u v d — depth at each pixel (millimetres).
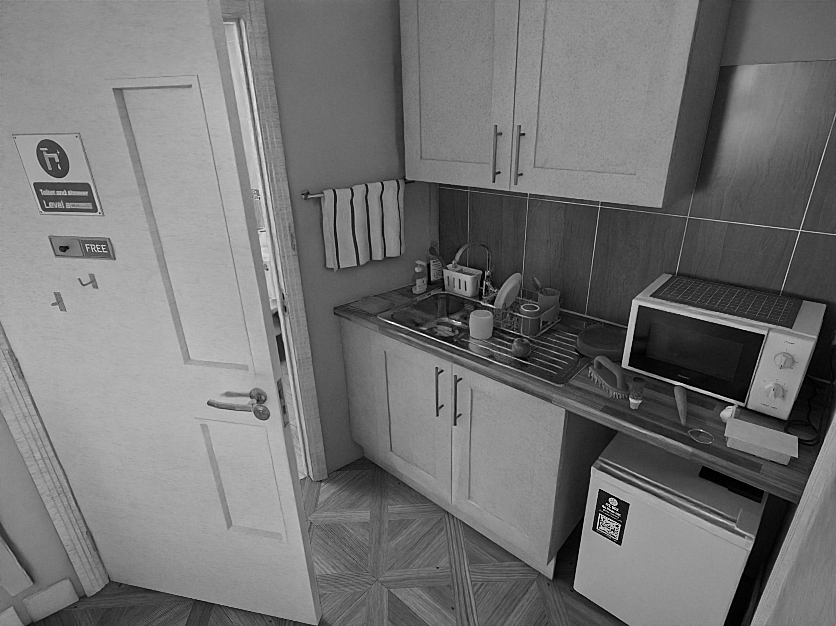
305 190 1887
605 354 1627
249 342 1265
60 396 1524
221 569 1715
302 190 1886
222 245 1184
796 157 1364
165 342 1332
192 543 1690
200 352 1343
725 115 1443
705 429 1296
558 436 1535
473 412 1779
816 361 1487
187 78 1010
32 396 1599
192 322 1305
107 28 1008
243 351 1307
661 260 1701
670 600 1521
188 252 1215
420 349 1827
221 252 1193
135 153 1127
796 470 1148
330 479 2404
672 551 1459
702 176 1534
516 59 1500
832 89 1270
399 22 1907
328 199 1887
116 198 1175
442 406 1865
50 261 1304
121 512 1709
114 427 1528
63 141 1138
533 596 1812
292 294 1985
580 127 1437
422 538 2066
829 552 708
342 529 2122
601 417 1381
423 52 1726
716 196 1526
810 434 1265
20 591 1678
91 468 1642
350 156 1963
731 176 1482
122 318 1331
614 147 1390
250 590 1729
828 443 992
